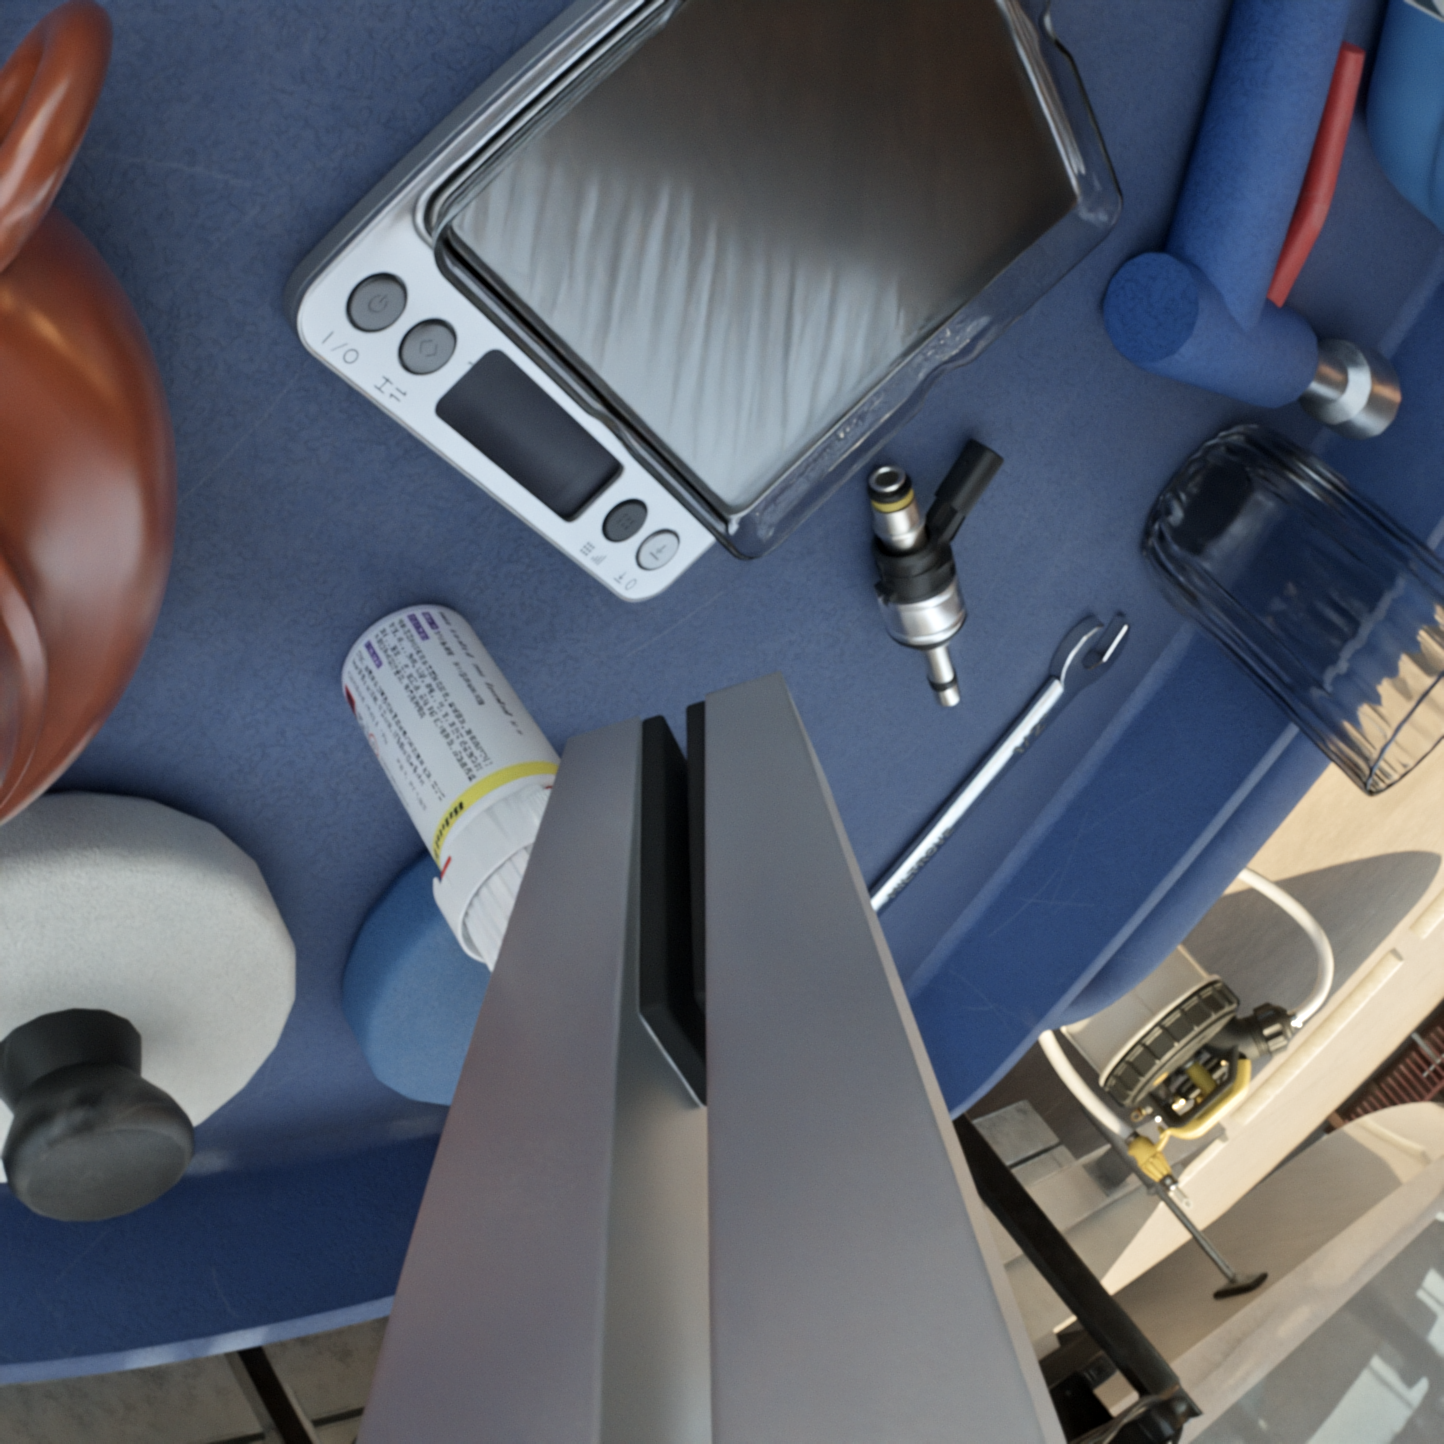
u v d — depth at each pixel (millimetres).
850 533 296
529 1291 67
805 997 78
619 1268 68
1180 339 273
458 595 240
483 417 207
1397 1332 2780
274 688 228
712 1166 70
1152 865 452
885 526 287
